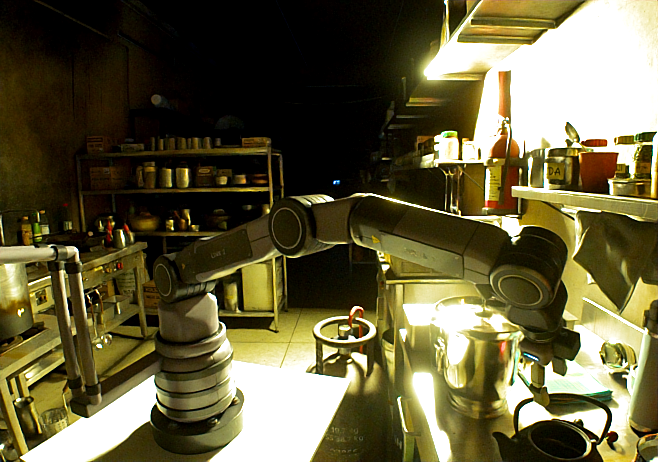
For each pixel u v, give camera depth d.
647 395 0.585
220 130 5.137
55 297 0.503
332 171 12.818
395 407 1.347
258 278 2.991
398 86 3.673
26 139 2.362
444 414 0.720
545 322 0.327
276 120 11.292
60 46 2.632
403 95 3.432
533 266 0.298
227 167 5.203
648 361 0.588
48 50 2.506
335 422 1.234
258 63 6.623
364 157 12.737
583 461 0.471
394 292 1.615
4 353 1.098
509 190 1.535
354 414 1.226
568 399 0.719
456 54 1.669
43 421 1.479
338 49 5.960
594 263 0.826
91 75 3.049
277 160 10.886
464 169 2.431
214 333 0.725
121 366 2.412
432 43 2.026
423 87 2.344
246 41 5.468
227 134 5.141
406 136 4.985
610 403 0.705
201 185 3.005
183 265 0.647
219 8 4.273
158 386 0.684
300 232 0.453
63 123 2.736
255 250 0.524
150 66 4.060
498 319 0.705
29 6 2.245
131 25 3.622
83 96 2.957
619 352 0.791
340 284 4.303
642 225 0.672
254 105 8.715
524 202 1.571
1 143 2.141
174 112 3.880
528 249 0.311
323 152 12.765
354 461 1.255
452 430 0.670
